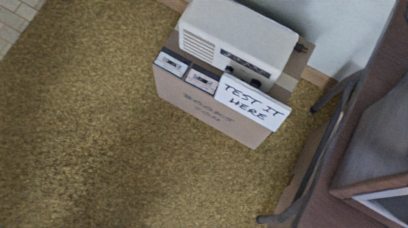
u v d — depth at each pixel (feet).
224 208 4.515
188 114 4.795
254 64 3.371
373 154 1.783
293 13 3.994
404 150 1.499
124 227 4.410
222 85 3.545
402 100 1.785
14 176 4.505
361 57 4.049
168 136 4.710
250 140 4.416
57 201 4.453
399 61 2.430
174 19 5.129
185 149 4.678
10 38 4.956
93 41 4.995
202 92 3.828
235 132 4.447
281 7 4.010
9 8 5.066
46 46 4.949
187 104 4.462
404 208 1.659
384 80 2.391
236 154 4.689
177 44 3.929
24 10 5.068
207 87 3.781
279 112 3.439
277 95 3.832
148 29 5.074
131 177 4.561
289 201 4.034
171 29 5.089
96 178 4.541
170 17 5.134
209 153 4.678
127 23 5.084
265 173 4.644
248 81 3.755
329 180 2.213
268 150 4.720
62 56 4.922
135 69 4.920
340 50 4.131
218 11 3.423
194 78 3.799
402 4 2.540
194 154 4.666
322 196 2.187
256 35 3.378
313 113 4.851
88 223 4.404
